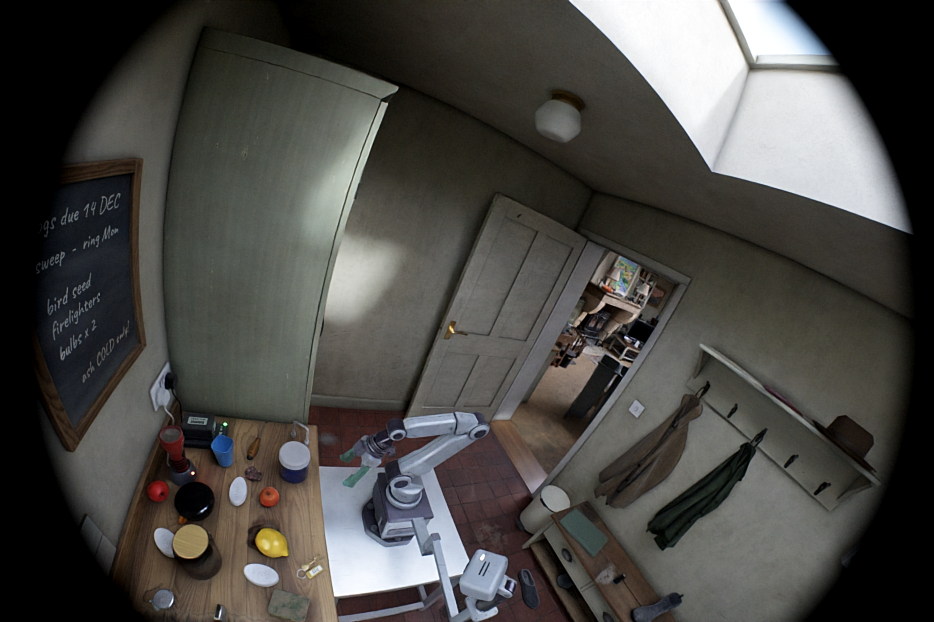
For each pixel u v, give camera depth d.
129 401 0.476
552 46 0.614
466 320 2.180
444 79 1.141
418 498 0.925
